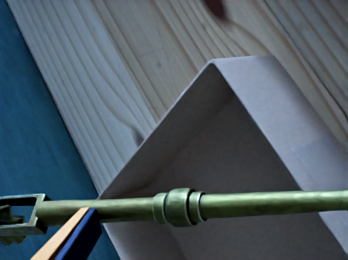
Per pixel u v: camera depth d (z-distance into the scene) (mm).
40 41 387
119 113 321
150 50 285
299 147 182
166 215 112
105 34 317
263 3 219
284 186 227
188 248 290
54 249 100
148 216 116
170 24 268
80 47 343
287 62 215
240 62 198
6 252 297
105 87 328
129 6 292
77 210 125
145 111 299
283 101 197
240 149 243
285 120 189
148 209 116
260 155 234
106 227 277
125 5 295
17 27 408
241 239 254
